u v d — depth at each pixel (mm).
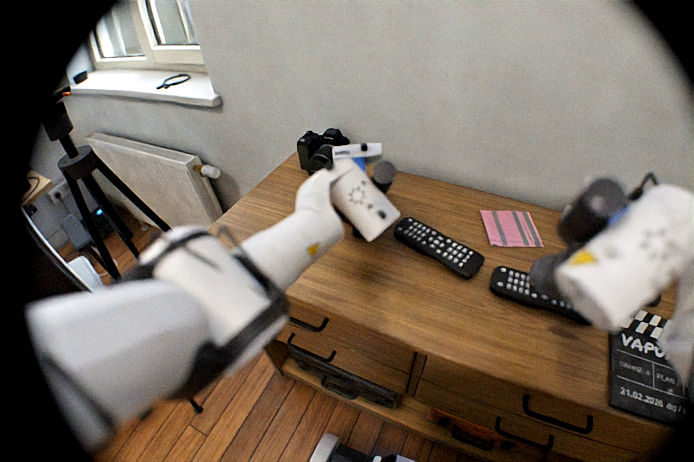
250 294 272
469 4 545
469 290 594
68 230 900
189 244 262
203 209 1314
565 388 463
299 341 816
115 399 145
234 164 1168
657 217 212
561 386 466
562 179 710
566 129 631
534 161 710
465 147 758
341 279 612
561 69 558
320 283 605
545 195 757
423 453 1068
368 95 764
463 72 640
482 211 738
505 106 653
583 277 221
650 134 559
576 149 650
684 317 236
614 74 521
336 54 720
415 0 576
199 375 227
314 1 647
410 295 586
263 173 1137
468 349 513
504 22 543
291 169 875
